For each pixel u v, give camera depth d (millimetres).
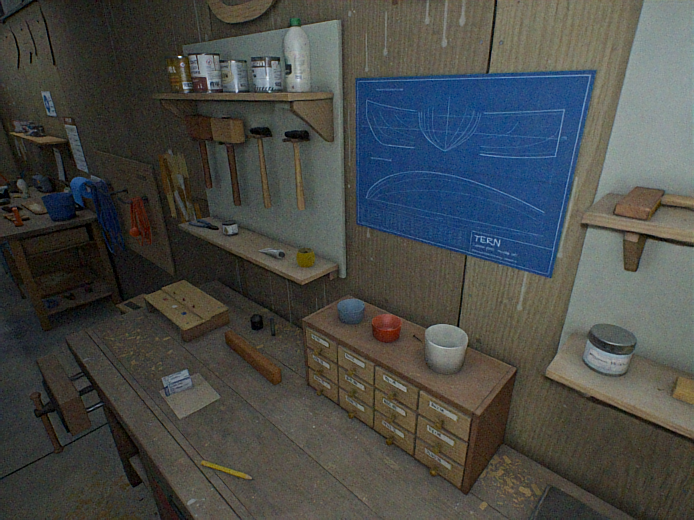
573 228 838
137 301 2695
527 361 1010
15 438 2250
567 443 1003
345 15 1066
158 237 2500
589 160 780
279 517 933
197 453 1100
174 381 1310
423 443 1021
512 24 799
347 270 1382
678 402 686
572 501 915
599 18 703
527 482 1006
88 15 2235
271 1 1212
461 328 1120
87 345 1576
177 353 1520
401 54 988
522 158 862
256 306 1840
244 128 1505
